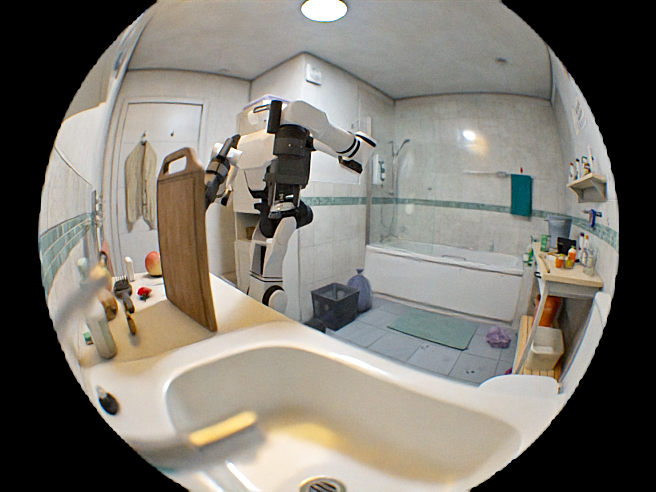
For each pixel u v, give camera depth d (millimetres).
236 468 199
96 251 588
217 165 865
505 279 1820
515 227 2242
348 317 2156
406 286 2516
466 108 2412
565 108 1037
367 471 217
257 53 1804
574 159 1168
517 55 1116
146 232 1865
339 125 2309
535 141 1899
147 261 641
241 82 2335
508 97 2003
